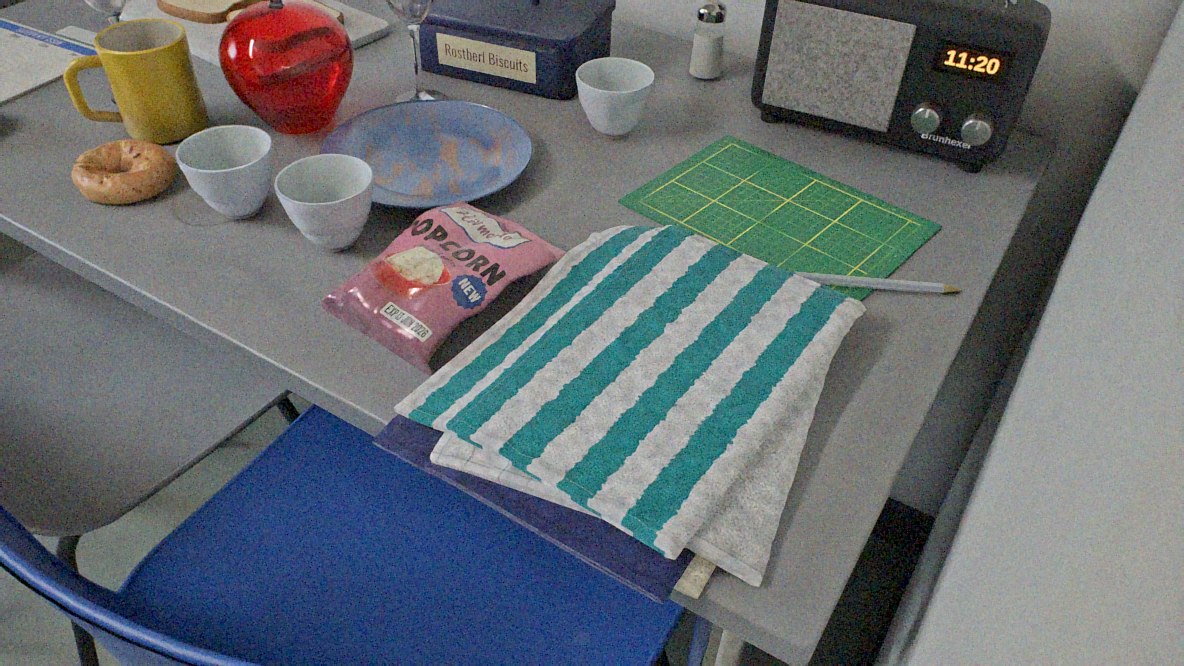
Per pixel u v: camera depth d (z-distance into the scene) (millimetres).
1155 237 274
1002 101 821
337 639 804
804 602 522
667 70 1042
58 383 1034
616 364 623
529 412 587
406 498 917
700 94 999
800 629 509
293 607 823
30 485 910
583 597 829
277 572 845
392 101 968
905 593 1187
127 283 726
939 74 831
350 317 684
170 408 997
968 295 742
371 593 840
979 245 796
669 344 640
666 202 830
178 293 718
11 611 1308
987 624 263
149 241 768
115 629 424
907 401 648
